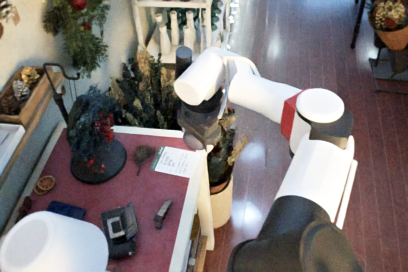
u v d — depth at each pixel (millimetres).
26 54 1165
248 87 750
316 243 447
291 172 599
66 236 670
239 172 2089
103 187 1169
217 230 1876
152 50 2114
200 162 1212
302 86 2494
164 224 1080
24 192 1169
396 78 2481
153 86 1890
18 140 961
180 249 1030
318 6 3095
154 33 2217
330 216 550
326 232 462
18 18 1030
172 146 1258
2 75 1063
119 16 1856
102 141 1160
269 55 2711
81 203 1135
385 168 2056
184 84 778
